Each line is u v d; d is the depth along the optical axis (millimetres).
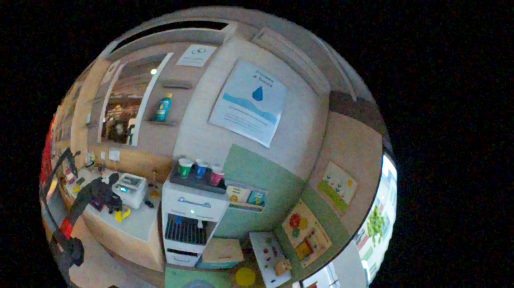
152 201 591
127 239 394
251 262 1339
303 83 350
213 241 1125
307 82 317
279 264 775
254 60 301
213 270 1100
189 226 798
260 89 467
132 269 629
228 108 552
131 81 236
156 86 361
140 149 588
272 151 756
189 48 184
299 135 684
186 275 922
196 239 722
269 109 558
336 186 536
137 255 518
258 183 898
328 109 445
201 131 631
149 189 662
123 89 247
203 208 526
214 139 671
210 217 565
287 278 676
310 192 907
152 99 415
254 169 823
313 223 756
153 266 647
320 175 780
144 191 555
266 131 653
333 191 572
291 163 832
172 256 815
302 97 460
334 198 547
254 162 792
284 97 487
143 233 397
